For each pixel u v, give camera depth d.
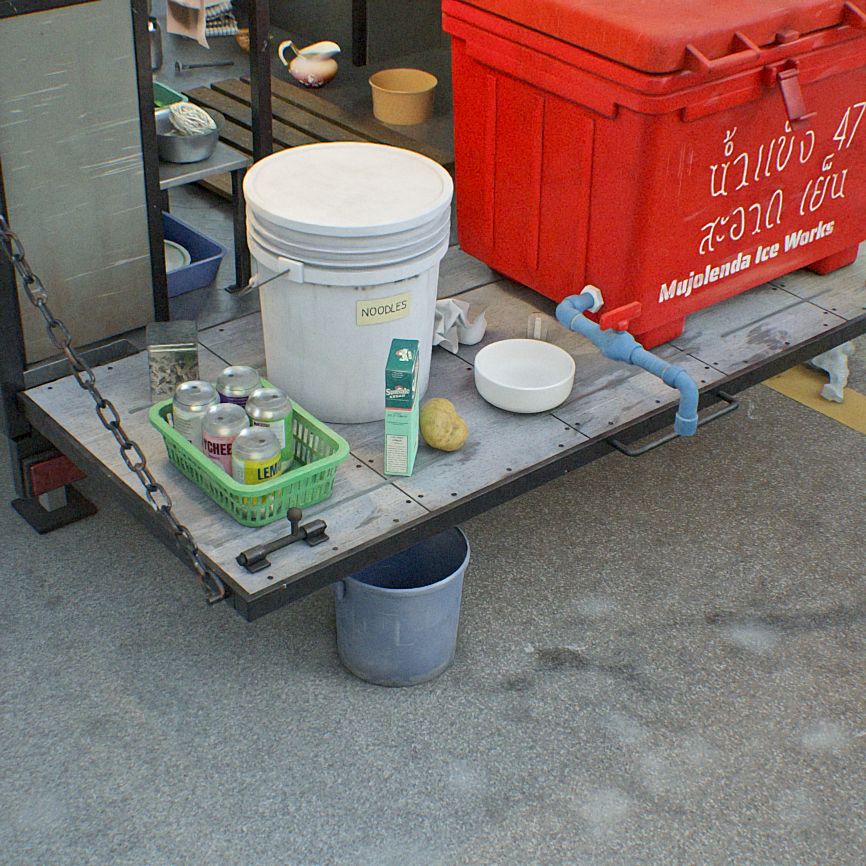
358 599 2.267
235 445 2.041
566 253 2.457
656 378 2.447
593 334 2.325
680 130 2.258
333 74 3.479
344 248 2.127
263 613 1.972
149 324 2.337
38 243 2.322
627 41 2.166
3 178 2.237
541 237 2.491
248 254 2.632
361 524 2.091
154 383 2.317
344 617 2.318
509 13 2.337
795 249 2.622
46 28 2.177
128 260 2.443
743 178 2.420
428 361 2.354
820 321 2.626
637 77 2.176
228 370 2.202
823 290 2.723
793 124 2.310
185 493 2.140
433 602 2.266
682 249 2.406
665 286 2.423
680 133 2.262
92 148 2.311
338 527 2.084
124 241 2.422
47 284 2.365
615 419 2.339
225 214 2.919
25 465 2.410
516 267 2.572
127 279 2.458
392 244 2.143
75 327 2.434
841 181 2.614
